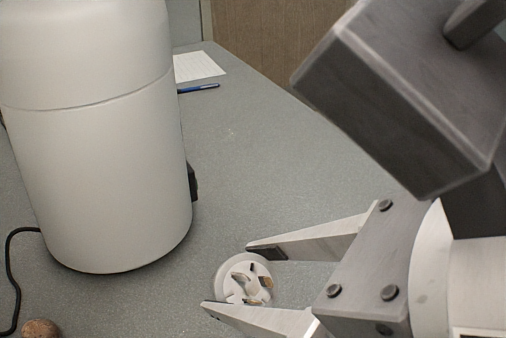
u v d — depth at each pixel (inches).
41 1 17.12
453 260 4.75
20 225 28.10
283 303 22.55
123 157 20.72
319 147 34.92
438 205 5.62
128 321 21.76
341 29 3.44
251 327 8.54
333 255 9.33
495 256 4.35
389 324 5.37
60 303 22.68
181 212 25.17
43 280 24.05
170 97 22.23
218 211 28.89
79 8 17.12
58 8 16.93
